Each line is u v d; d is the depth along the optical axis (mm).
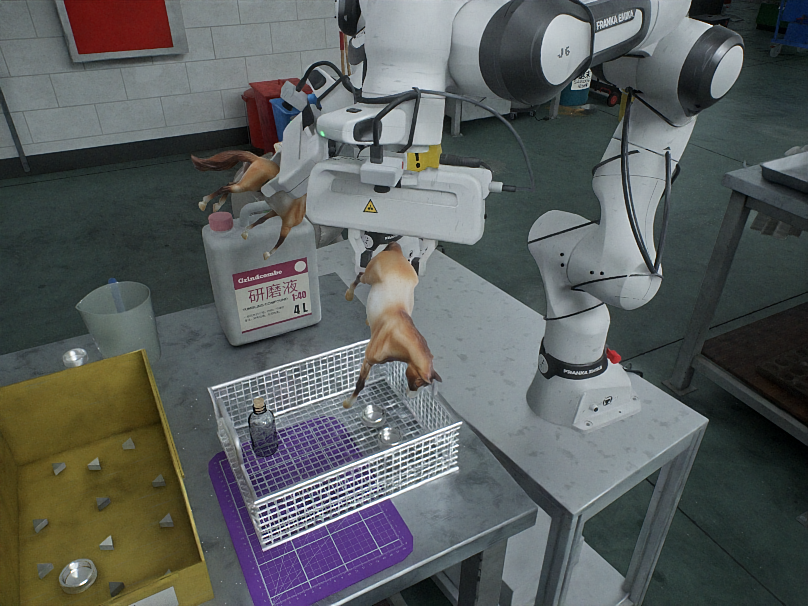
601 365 1174
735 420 2268
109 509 896
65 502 907
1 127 3903
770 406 2089
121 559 831
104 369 949
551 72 605
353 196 694
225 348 1211
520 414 1245
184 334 1249
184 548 844
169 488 926
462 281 1664
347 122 608
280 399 1092
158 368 1161
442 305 1567
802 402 2085
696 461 2105
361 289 1628
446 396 1287
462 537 863
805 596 1719
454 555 859
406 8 596
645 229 1011
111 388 971
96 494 918
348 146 3421
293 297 1209
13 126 3881
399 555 836
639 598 1559
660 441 1188
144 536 859
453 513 896
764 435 2208
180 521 879
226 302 1149
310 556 835
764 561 1802
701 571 1772
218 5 4119
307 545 848
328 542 852
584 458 1151
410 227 690
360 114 622
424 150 666
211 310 1319
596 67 968
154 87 4179
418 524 880
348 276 1682
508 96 630
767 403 2101
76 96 4001
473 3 650
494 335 1463
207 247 1134
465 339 1450
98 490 924
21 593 794
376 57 624
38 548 846
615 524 1895
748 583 1745
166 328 1265
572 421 1206
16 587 785
